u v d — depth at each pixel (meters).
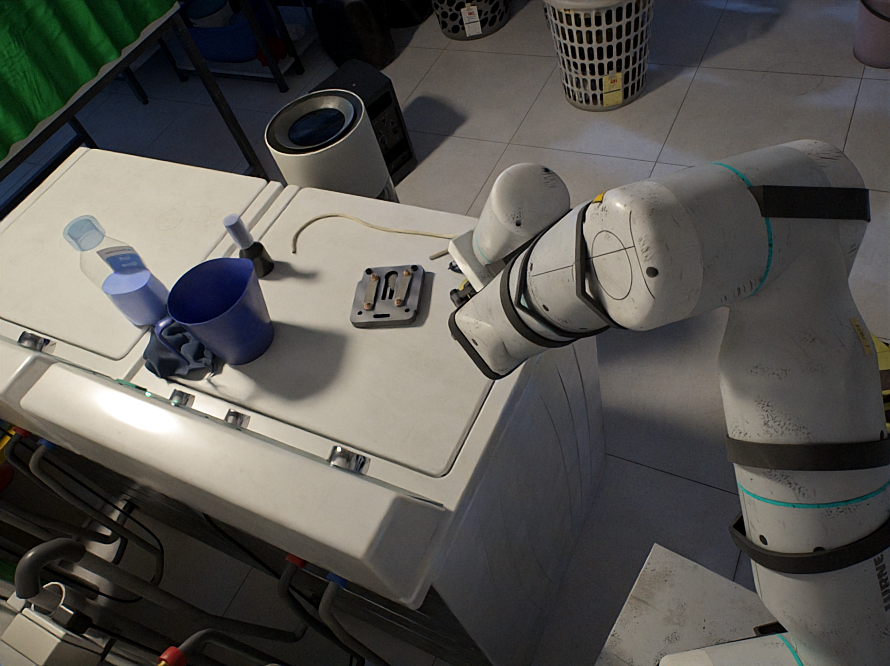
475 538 1.086
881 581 0.482
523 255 0.675
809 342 0.461
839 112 2.600
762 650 0.557
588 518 1.891
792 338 0.467
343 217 1.416
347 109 1.606
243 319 1.152
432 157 2.967
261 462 0.910
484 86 3.193
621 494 1.911
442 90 3.247
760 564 0.518
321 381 1.175
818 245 0.462
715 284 0.446
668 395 2.058
